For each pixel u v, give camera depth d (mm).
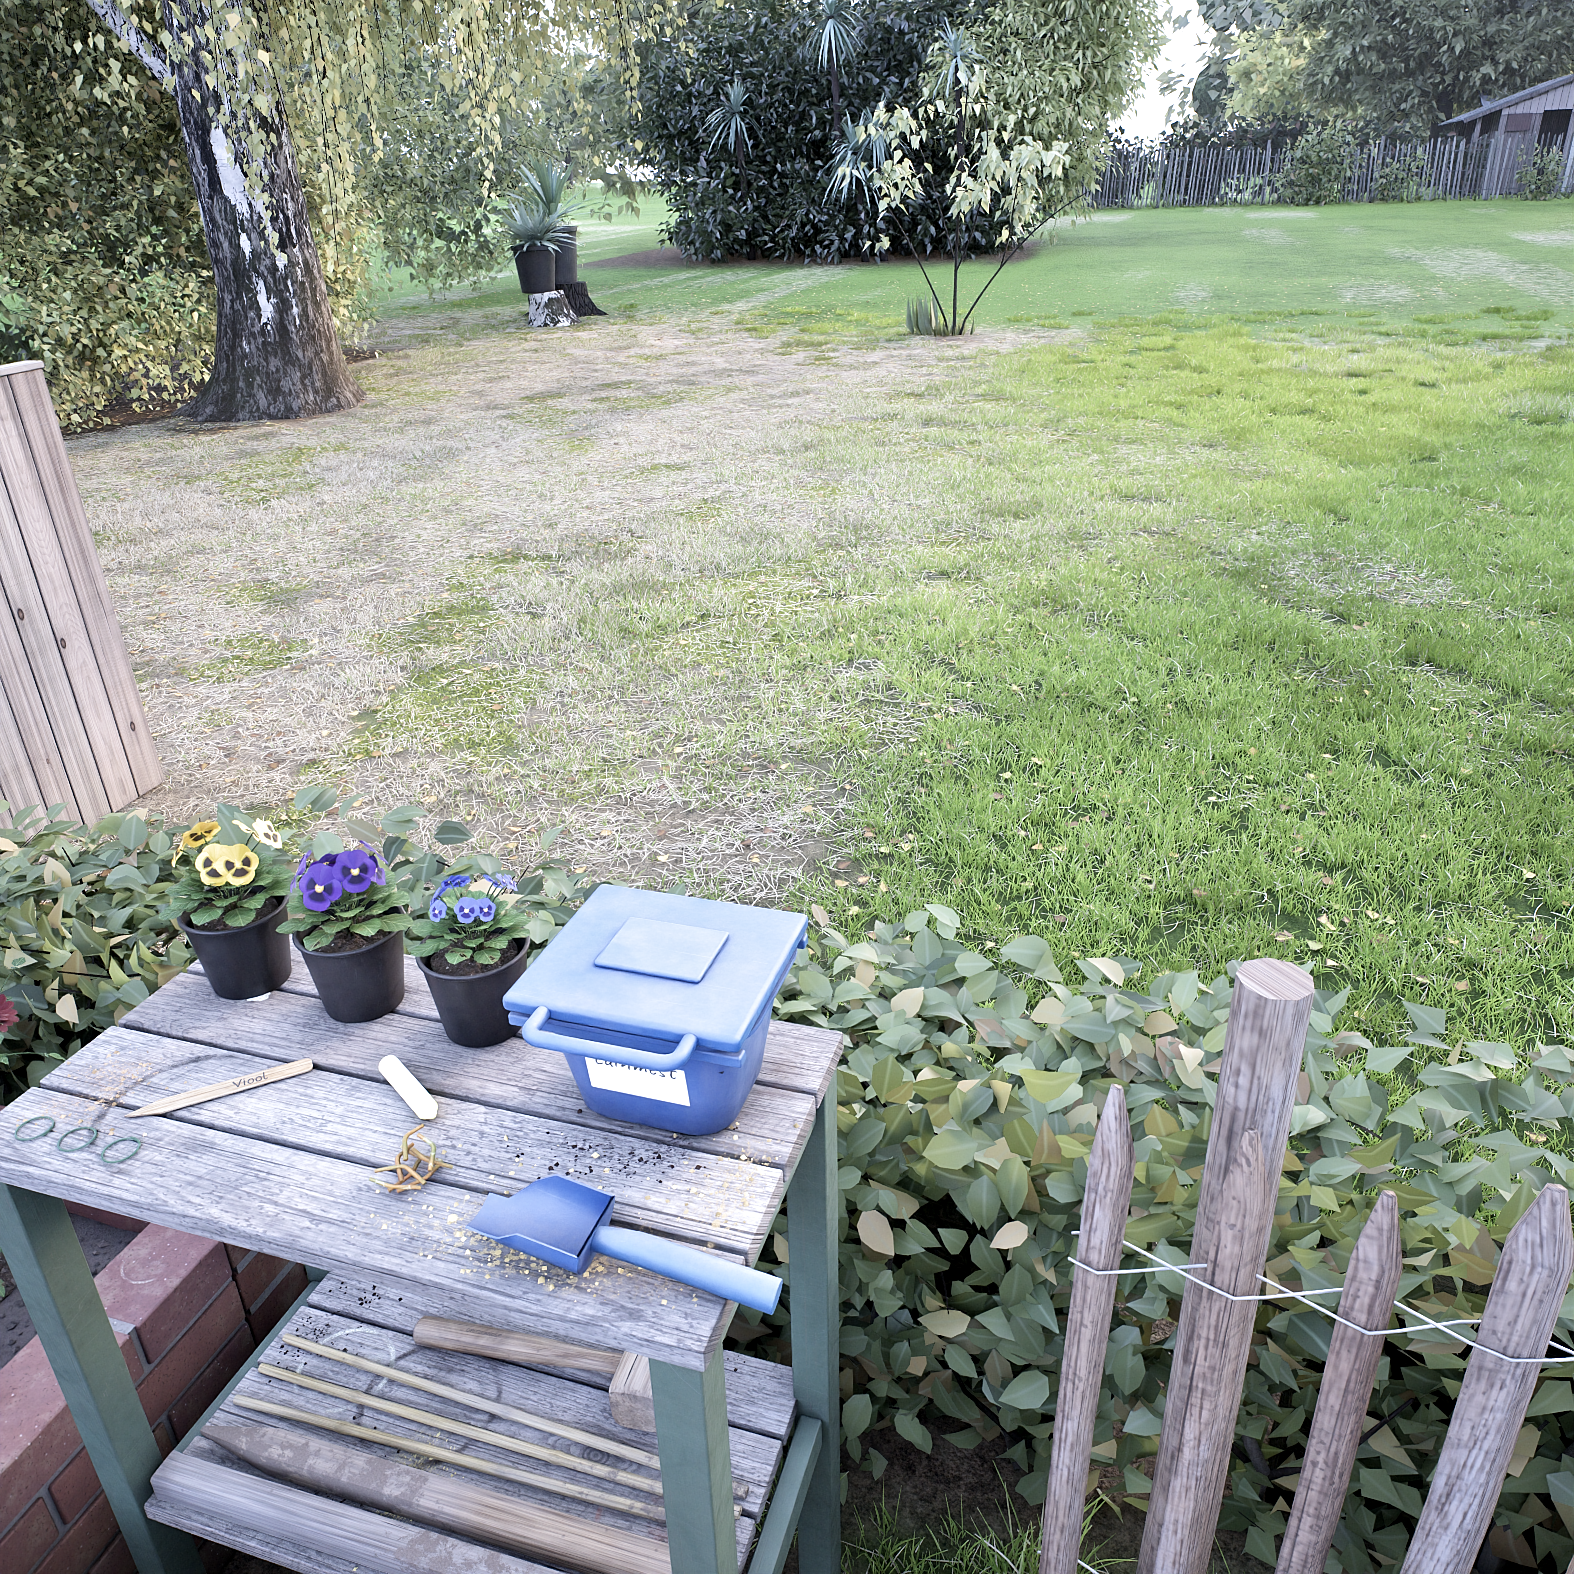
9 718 2876
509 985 1066
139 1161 968
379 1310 1378
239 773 3437
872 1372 1466
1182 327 10777
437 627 4462
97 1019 1615
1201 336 10114
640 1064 859
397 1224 901
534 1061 1067
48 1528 1203
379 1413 1261
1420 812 3006
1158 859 2832
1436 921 2583
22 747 2918
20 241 7711
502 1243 848
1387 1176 1328
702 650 4171
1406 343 9384
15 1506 1162
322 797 1955
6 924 1634
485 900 1048
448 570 5086
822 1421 1267
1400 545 4860
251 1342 1466
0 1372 1241
